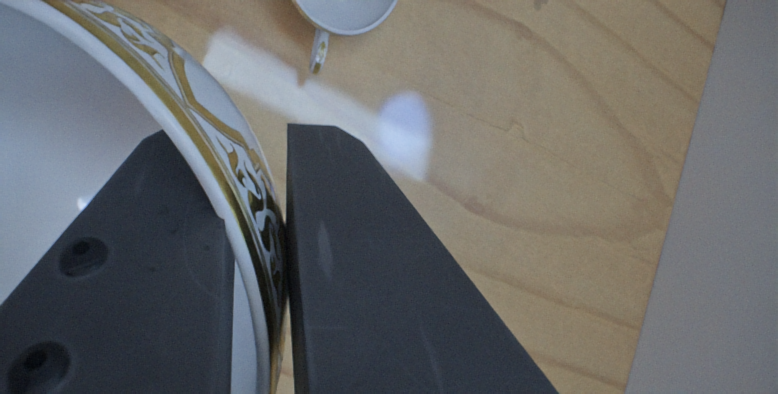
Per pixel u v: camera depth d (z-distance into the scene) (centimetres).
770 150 47.9
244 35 39.7
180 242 7.1
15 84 11.4
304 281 6.9
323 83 42.0
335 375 6.0
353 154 9.3
